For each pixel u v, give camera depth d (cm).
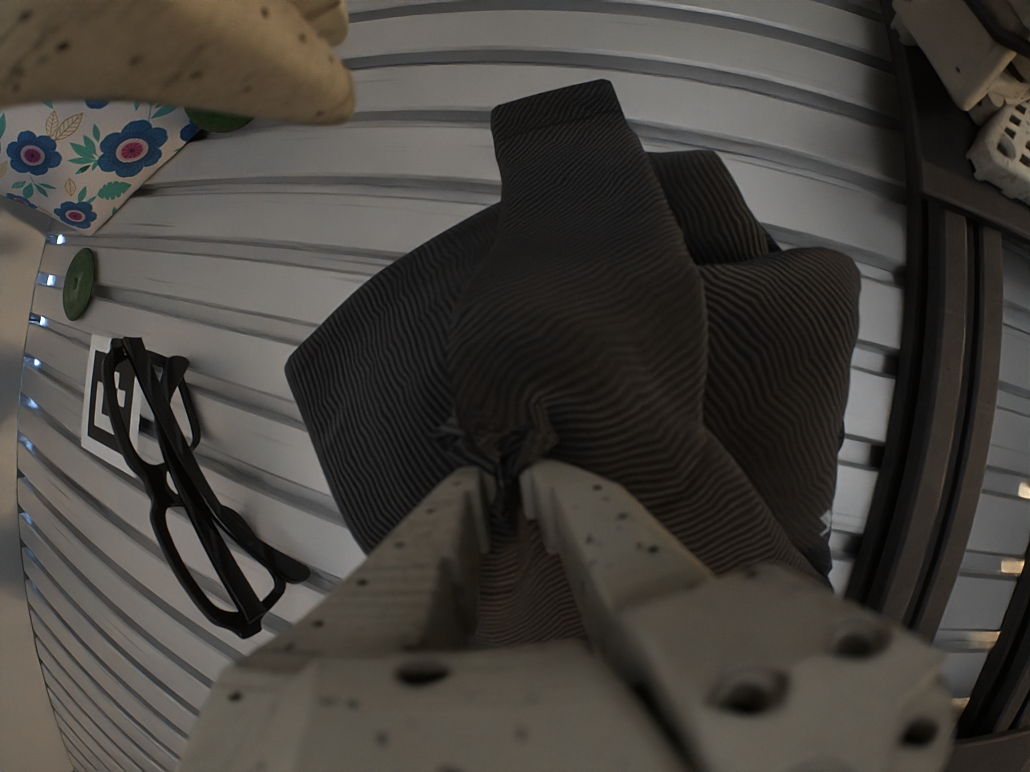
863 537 14.6
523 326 10.2
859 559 14.4
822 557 13.8
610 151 15.9
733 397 11.2
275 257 22.4
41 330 27.2
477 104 19.1
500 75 18.9
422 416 12.6
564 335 10.0
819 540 13.2
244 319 22.7
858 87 15.3
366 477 13.6
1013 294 13.4
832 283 11.1
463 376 10.0
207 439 21.5
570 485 8.7
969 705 12.1
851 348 11.2
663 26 17.4
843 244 15.5
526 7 19.8
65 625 26.1
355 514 13.8
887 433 14.8
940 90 11.3
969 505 11.2
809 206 15.8
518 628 12.1
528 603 11.9
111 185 22.4
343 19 7.6
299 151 21.1
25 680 25.4
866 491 14.9
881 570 12.6
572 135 17.3
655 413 10.2
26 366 27.8
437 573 6.7
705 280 11.5
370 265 21.1
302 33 5.3
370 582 6.5
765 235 15.3
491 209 16.9
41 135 15.8
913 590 12.0
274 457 20.4
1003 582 12.7
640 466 10.1
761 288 11.2
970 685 12.5
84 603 24.7
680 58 17.2
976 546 13.3
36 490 27.9
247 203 21.7
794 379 11.0
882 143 15.1
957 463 11.8
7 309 25.6
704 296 11.2
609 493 8.2
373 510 13.4
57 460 25.7
